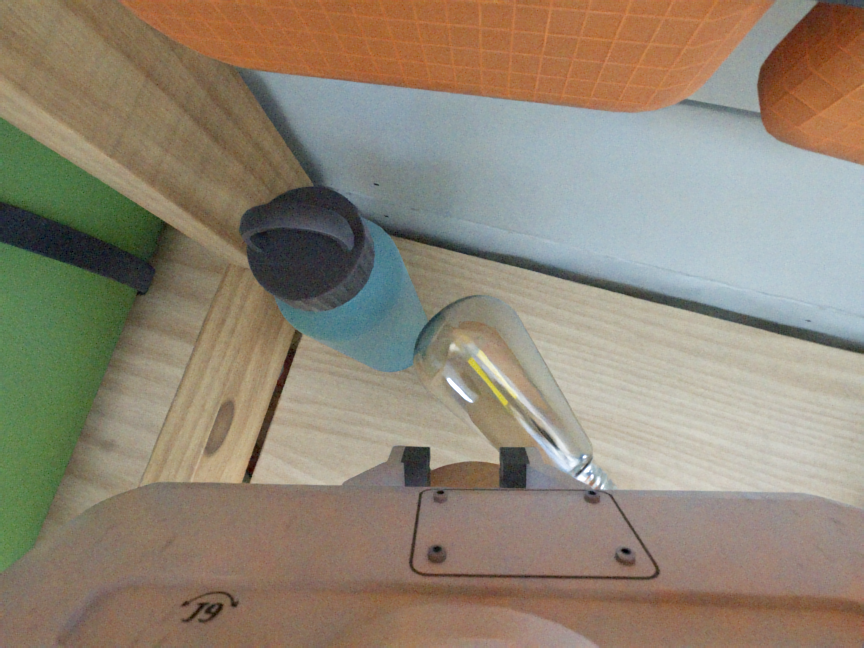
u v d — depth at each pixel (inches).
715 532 3.75
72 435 10.81
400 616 2.33
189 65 8.27
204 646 2.83
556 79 4.07
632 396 14.73
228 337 12.85
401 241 16.44
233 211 10.68
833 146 4.06
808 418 14.20
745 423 14.30
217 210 10.11
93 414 12.67
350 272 7.16
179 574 3.36
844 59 3.29
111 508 4.26
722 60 3.66
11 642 2.78
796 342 14.70
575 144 9.91
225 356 12.73
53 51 6.07
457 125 10.48
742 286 14.23
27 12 5.67
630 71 3.78
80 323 10.07
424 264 16.19
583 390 14.88
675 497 4.29
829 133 3.92
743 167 9.09
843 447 13.96
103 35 6.64
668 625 2.94
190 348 12.86
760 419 14.29
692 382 14.68
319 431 15.24
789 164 8.67
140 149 7.74
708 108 8.00
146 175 8.00
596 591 3.16
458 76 4.31
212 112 9.14
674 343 14.98
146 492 4.55
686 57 3.50
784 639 2.83
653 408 14.60
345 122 11.72
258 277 7.26
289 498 4.39
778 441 14.12
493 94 4.62
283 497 4.41
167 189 8.55
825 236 10.53
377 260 8.43
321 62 4.51
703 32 3.22
